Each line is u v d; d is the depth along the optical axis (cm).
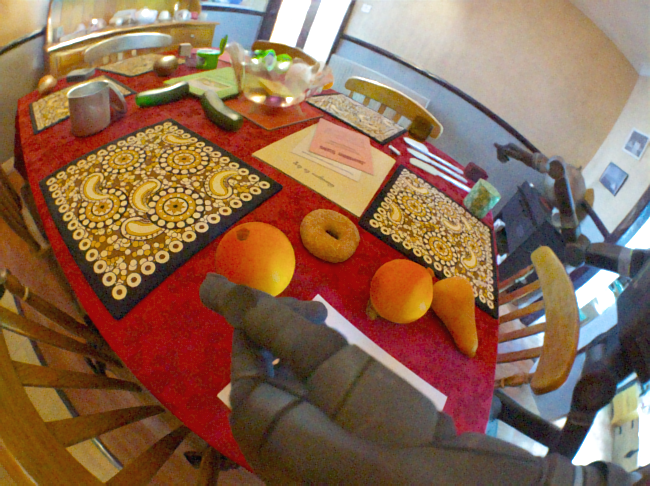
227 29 195.1
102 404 54.2
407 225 46.3
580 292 118.0
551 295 44.3
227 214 33.6
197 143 42.1
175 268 25.8
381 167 58.6
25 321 15.4
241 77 70.6
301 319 8.6
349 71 205.7
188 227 30.0
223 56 92.0
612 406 120.3
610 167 106.6
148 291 22.8
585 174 143.3
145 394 36.5
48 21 41.6
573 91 119.1
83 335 31.2
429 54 173.9
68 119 35.2
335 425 5.7
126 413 22.9
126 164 32.9
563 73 116.4
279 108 63.8
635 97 69.2
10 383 7.0
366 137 68.2
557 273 46.5
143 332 20.4
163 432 58.9
